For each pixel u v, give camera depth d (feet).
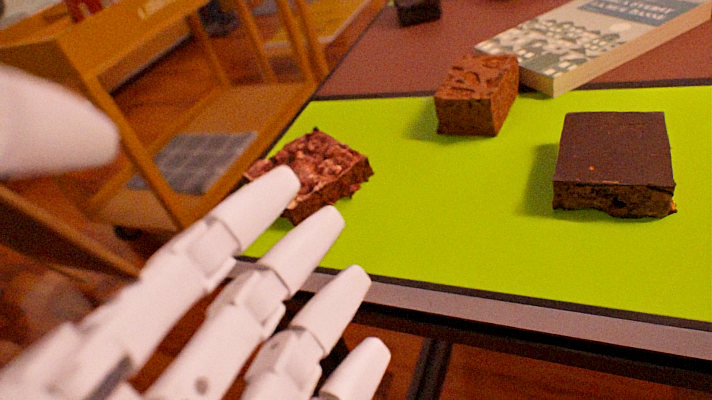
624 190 0.846
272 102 6.667
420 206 1.063
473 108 1.152
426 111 1.373
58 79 3.834
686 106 1.078
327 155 1.196
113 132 0.259
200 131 6.576
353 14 8.084
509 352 0.977
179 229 4.803
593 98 1.200
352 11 8.200
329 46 9.481
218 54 11.069
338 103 1.565
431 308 0.916
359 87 1.614
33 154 0.188
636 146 0.904
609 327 0.757
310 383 0.409
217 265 0.383
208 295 4.876
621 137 0.936
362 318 1.117
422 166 1.175
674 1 1.357
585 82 1.266
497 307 0.833
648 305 0.737
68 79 3.776
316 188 1.109
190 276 0.352
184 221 4.737
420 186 1.117
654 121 0.946
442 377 2.854
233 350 0.356
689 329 0.695
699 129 1.009
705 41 1.262
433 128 1.294
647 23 1.300
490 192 1.036
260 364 0.404
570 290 0.796
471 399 3.329
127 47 4.030
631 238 0.843
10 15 9.310
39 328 5.199
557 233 0.897
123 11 3.971
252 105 6.776
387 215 1.069
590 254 0.840
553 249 0.871
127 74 10.709
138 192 5.712
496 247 0.912
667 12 1.318
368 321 1.115
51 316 5.303
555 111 1.201
